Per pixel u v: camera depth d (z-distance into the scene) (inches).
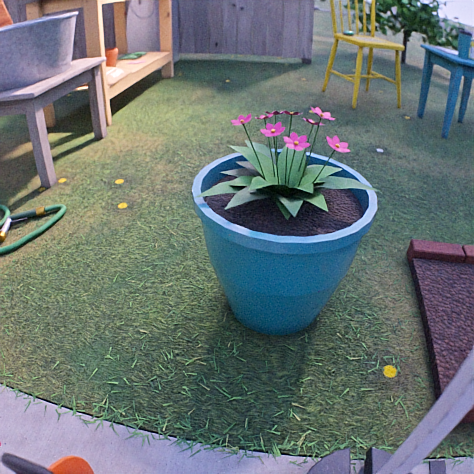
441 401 12.49
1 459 12.88
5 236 47.34
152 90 103.90
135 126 80.04
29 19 67.33
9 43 47.02
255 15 130.13
